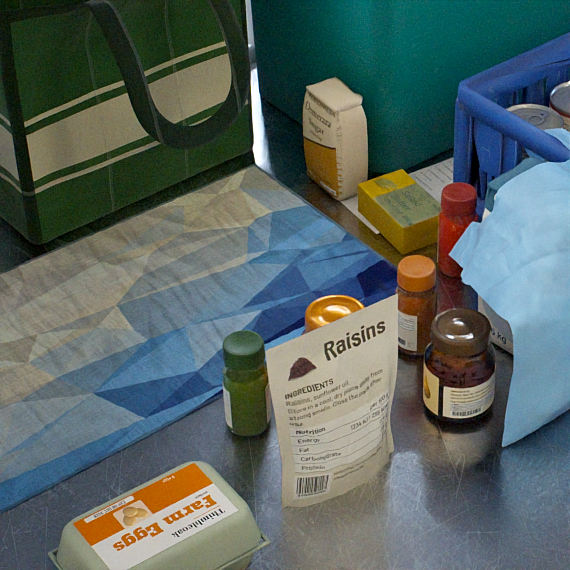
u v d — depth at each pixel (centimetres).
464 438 147.3
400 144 181.0
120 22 154.0
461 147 171.4
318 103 173.5
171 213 173.9
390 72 174.2
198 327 158.0
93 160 167.2
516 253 144.5
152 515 127.6
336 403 134.0
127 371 151.9
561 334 141.7
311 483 137.6
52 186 165.1
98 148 167.1
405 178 175.5
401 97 177.0
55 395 148.5
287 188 179.3
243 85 164.0
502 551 136.0
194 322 158.7
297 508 138.6
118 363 152.8
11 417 145.7
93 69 163.1
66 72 160.7
